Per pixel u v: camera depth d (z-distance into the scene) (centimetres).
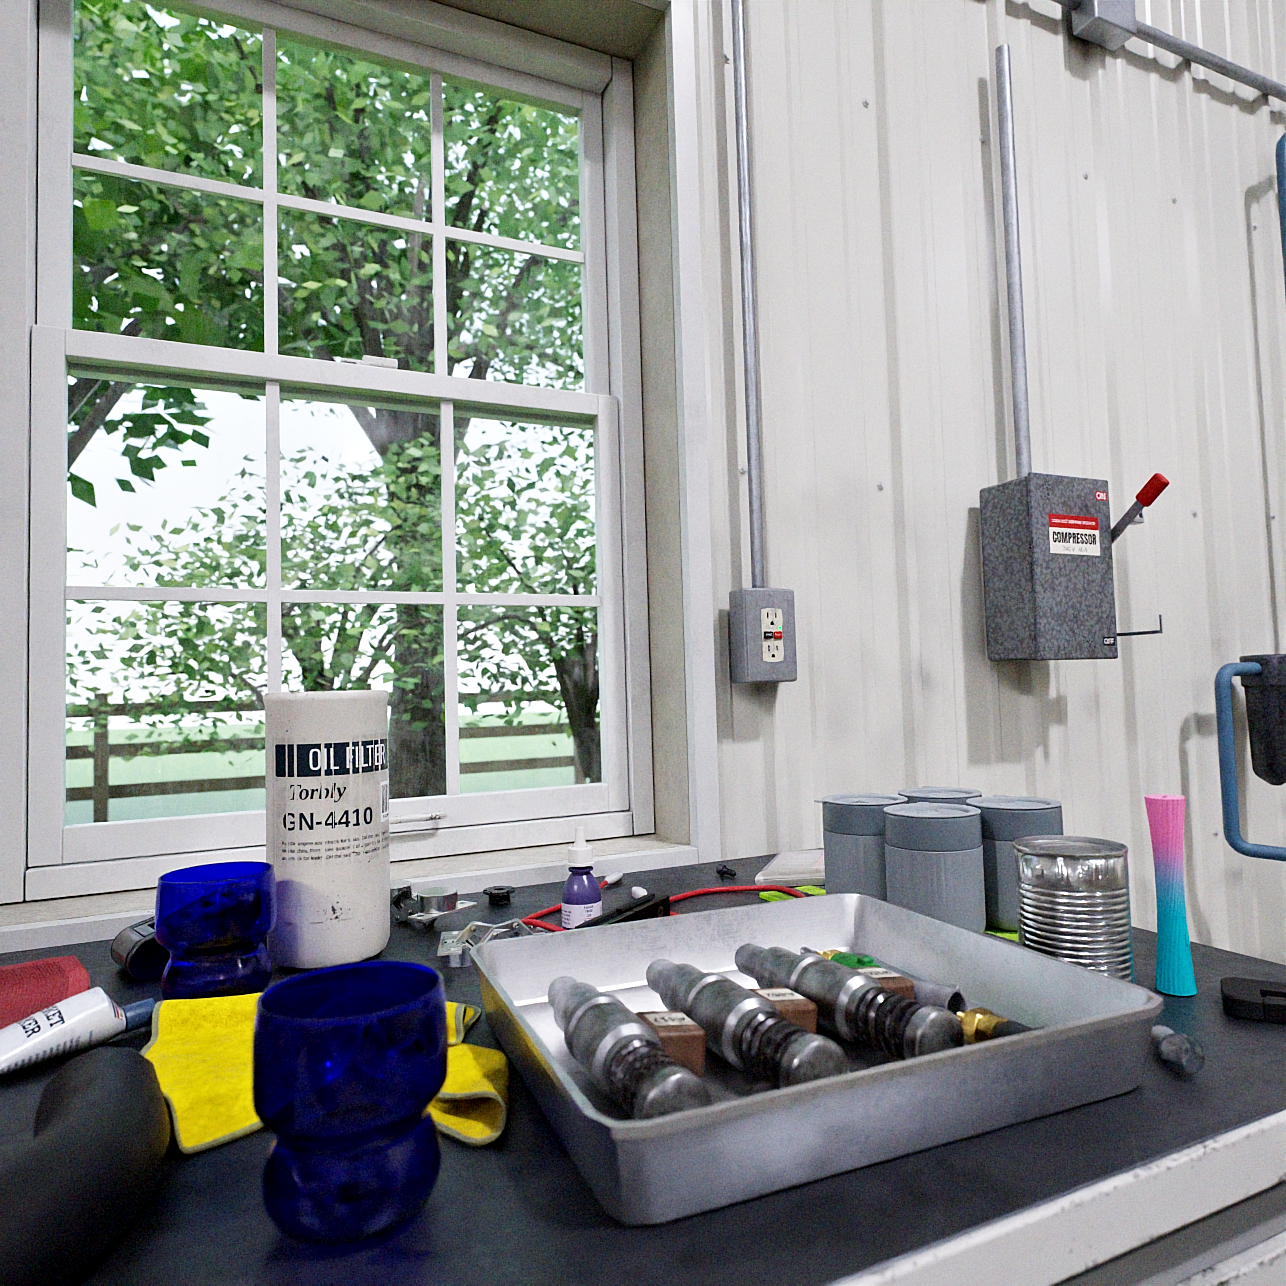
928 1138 44.0
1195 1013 60.9
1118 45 162.4
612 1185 38.7
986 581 141.3
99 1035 59.8
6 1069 55.4
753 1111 39.4
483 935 77.5
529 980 65.9
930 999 58.9
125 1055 45.8
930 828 75.8
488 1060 53.2
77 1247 34.2
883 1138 42.9
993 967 62.2
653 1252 36.9
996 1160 43.2
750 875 108.4
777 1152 40.6
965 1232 37.7
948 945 66.5
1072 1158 43.1
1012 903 79.0
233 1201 41.5
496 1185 42.2
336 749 75.8
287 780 75.3
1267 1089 49.6
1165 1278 44.4
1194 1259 45.4
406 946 82.4
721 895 98.7
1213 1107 47.7
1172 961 64.4
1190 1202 42.9
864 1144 42.5
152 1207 41.2
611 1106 49.0
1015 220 145.9
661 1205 38.4
